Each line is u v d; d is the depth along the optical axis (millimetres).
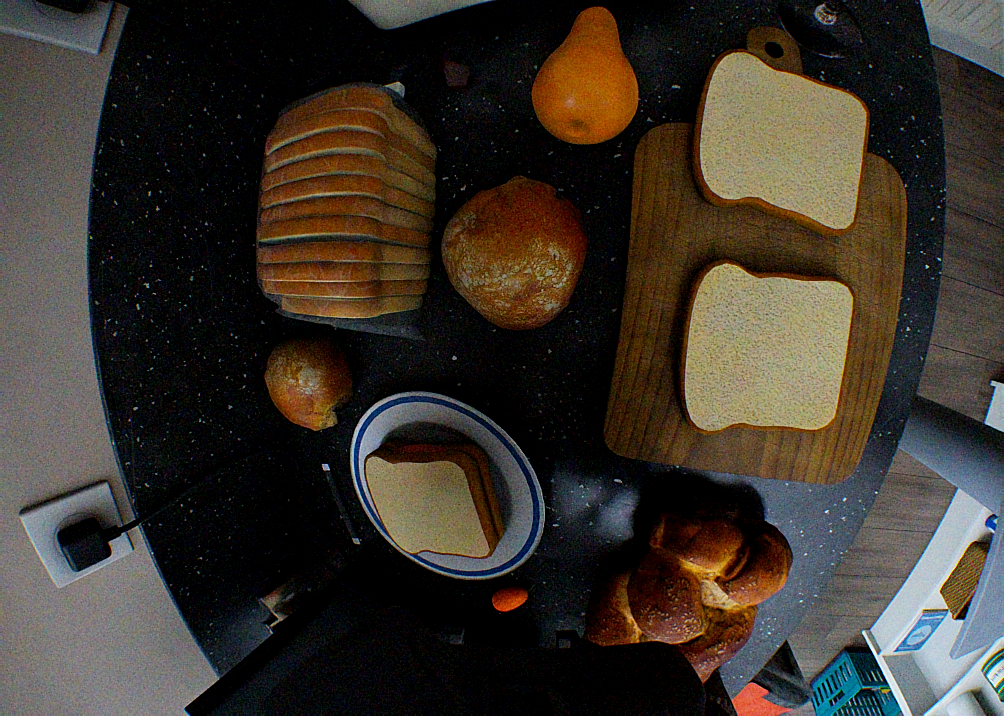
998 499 153
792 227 162
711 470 201
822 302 151
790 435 177
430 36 246
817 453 169
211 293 273
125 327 200
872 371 149
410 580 349
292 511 403
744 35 158
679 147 181
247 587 327
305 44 285
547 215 190
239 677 191
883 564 735
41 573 123
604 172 217
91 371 183
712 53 171
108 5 110
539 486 247
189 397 263
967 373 572
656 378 208
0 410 113
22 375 130
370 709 61
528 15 213
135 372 211
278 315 354
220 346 290
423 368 295
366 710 61
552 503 268
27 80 87
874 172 131
